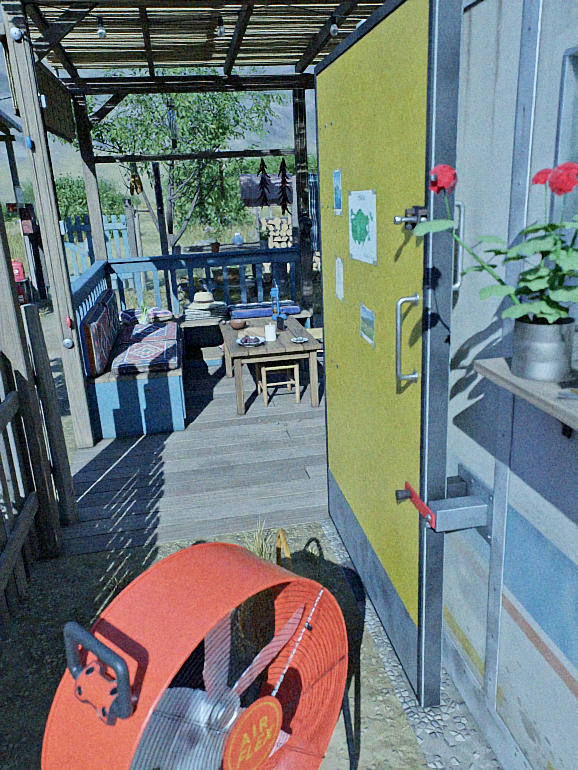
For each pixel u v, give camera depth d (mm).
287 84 5507
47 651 2159
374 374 1964
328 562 2574
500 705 1642
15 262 9185
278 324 4713
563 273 1070
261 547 2706
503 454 1475
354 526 2432
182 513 3020
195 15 4195
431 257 1440
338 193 2184
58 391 5046
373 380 1981
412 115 1457
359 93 1840
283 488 3216
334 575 2487
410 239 1544
